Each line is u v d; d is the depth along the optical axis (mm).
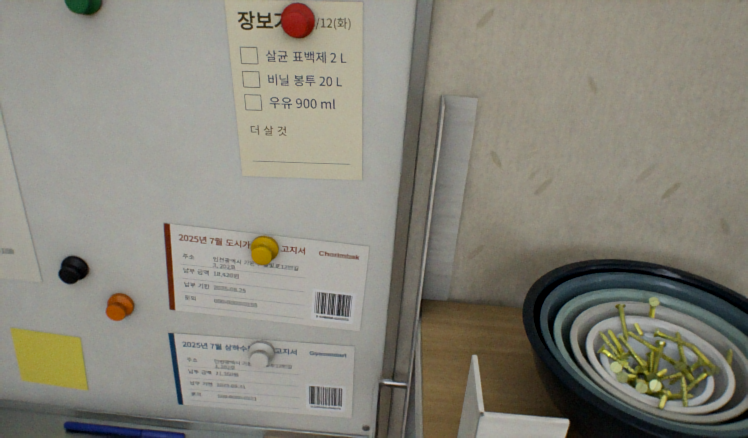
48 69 521
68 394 702
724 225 559
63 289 631
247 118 529
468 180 554
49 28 505
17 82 529
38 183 574
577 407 400
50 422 705
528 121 525
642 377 474
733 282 586
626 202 554
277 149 541
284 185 558
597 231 570
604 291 504
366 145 534
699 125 517
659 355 463
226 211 575
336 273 599
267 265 599
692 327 485
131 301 629
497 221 572
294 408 687
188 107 529
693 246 571
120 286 624
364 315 621
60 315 648
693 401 422
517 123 527
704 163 532
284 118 527
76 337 660
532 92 513
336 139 533
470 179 554
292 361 655
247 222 579
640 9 477
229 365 664
